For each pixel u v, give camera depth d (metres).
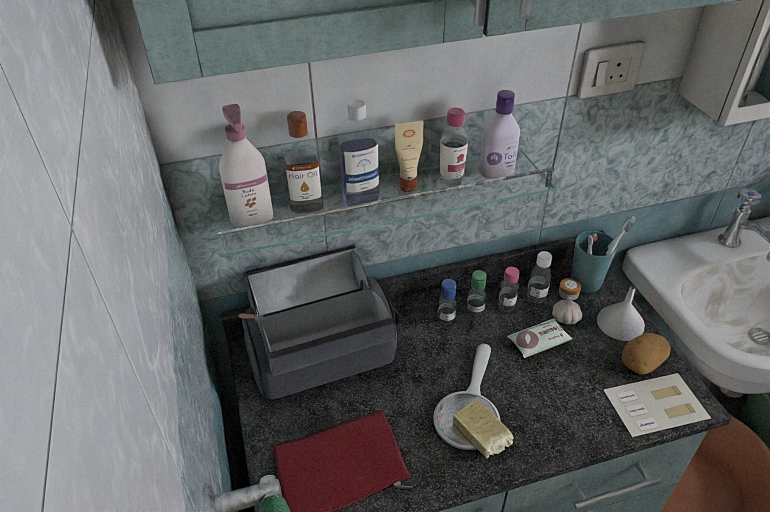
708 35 1.087
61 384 0.307
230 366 1.315
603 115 1.172
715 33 1.071
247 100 0.952
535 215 1.290
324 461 1.049
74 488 0.294
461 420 1.067
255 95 0.951
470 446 1.056
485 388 1.157
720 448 1.911
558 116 1.143
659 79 1.156
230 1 0.651
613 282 1.356
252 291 1.108
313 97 0.981
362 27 0.701
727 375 1.223
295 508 0.989
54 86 0.417
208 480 0.770
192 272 1.130
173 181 1.003
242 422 1.111
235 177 0.936
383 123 1.047
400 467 1.034
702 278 1.401
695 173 1.348
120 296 0.485
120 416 0.408
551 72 1.078
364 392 1.154
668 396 1.135
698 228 1.474
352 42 0.709
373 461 1.046
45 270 0.319
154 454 0.488
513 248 1.334
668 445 1.146
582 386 1.157
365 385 1.166
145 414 0.486
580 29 1.041
